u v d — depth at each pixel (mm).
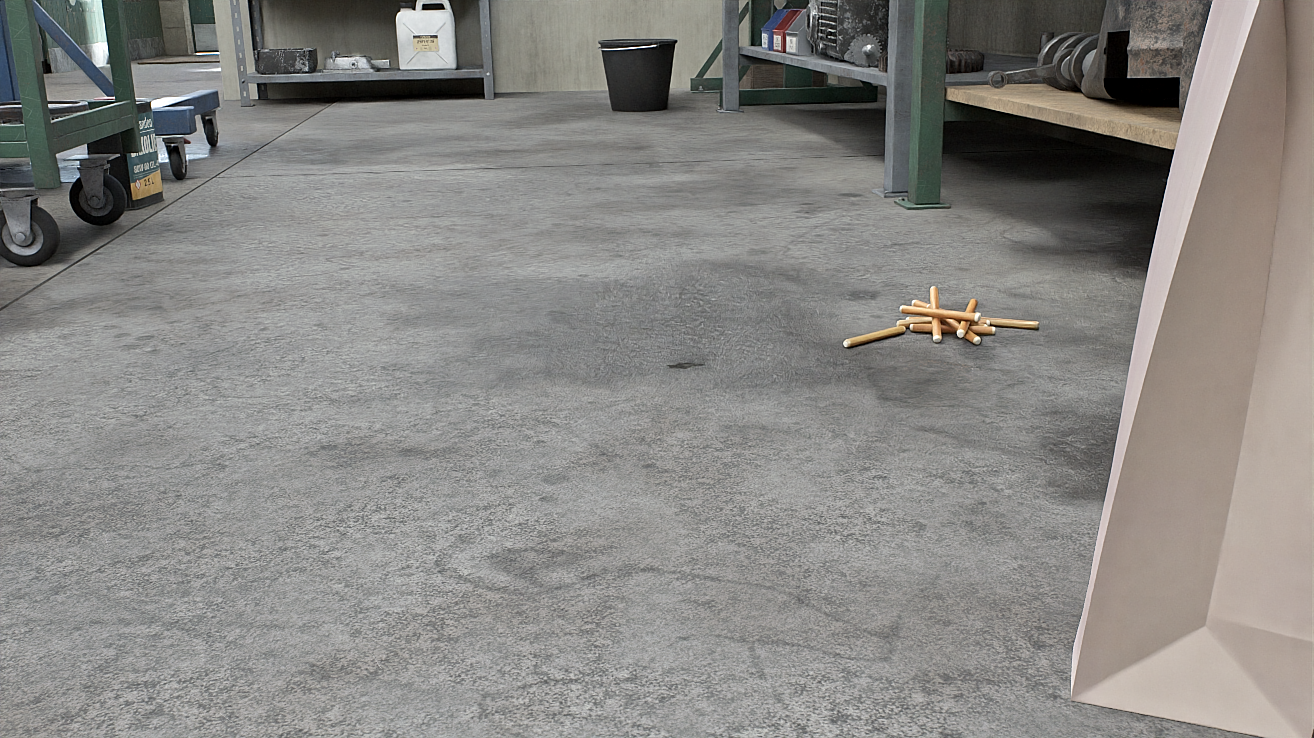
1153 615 708
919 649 788
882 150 3290
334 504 1032
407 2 5421
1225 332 669
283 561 928
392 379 1371
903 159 2533
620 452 1139
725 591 870
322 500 1041
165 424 1237
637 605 852
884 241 2084
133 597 876
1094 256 1938
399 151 3456
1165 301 651
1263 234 664
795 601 853
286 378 1382
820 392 1300
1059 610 835
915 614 833
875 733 700
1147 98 1965
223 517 1010
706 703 732
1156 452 681
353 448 1161
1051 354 1421
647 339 1513
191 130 2897
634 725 711
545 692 747
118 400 1315
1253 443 681
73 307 1726
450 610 849
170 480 1091
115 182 2343
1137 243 2031
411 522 994
